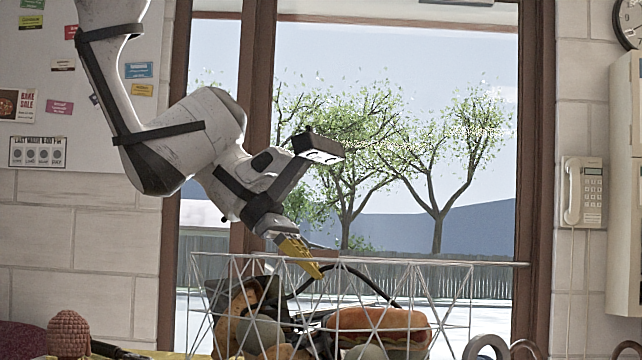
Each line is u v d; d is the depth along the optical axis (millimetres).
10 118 3078
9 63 3097
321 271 1375
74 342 1106
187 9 3181
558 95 3133
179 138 1324
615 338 3056
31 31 3108
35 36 3107
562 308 3063
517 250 3199
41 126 3080
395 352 1358
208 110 1341
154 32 3112
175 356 1630
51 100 3085
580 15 3151
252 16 3181
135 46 3107
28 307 3039
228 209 1400
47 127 3080
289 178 1398
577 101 3128
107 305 3044
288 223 1419
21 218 3065
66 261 3055
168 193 1341
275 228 1375
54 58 3101
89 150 3075
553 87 3174
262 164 1394
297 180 1413
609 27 3149
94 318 3039
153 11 3119
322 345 1354
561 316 3060
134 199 3076
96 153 3074
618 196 2977
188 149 1329
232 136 1362
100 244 3062
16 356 2901
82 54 1303
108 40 1295
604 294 3070
